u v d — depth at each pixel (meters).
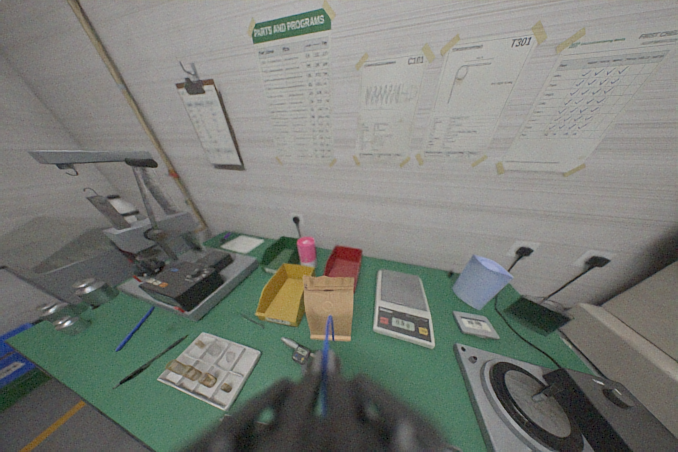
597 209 0.473
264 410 0.081
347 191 0.671
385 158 0.559
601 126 0.386
